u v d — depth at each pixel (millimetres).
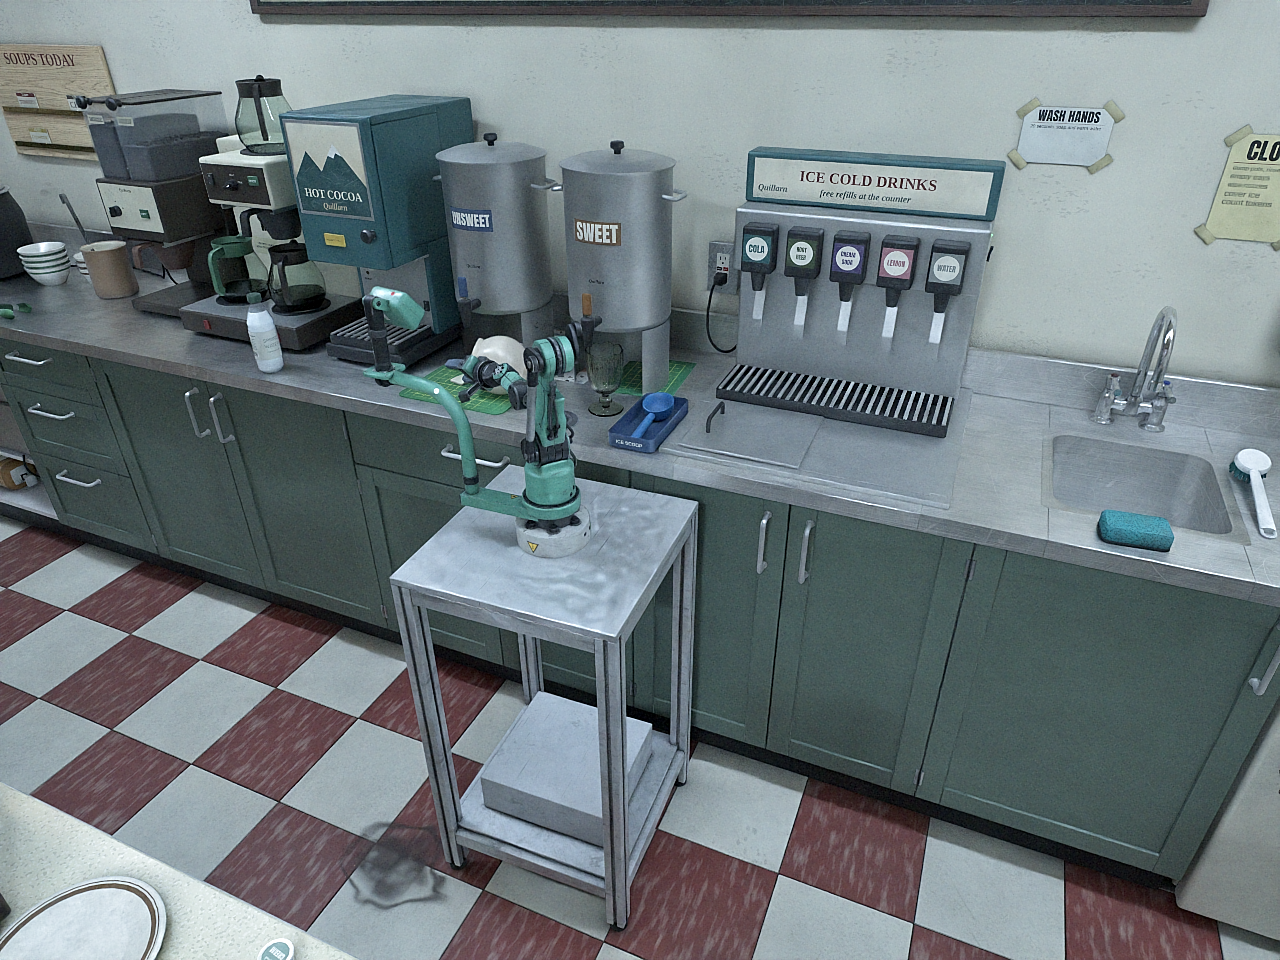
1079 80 1692
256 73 2484
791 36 1865
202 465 2472
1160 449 1787
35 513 3157
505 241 1964
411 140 2019
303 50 2383
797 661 1896
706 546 1853
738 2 1852
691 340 2285
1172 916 1831
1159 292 1813
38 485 3186
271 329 2133
